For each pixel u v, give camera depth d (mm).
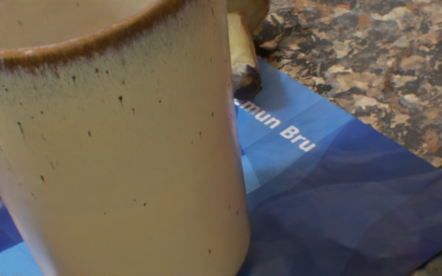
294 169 424
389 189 407
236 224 371
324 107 447
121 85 303
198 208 348
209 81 326
